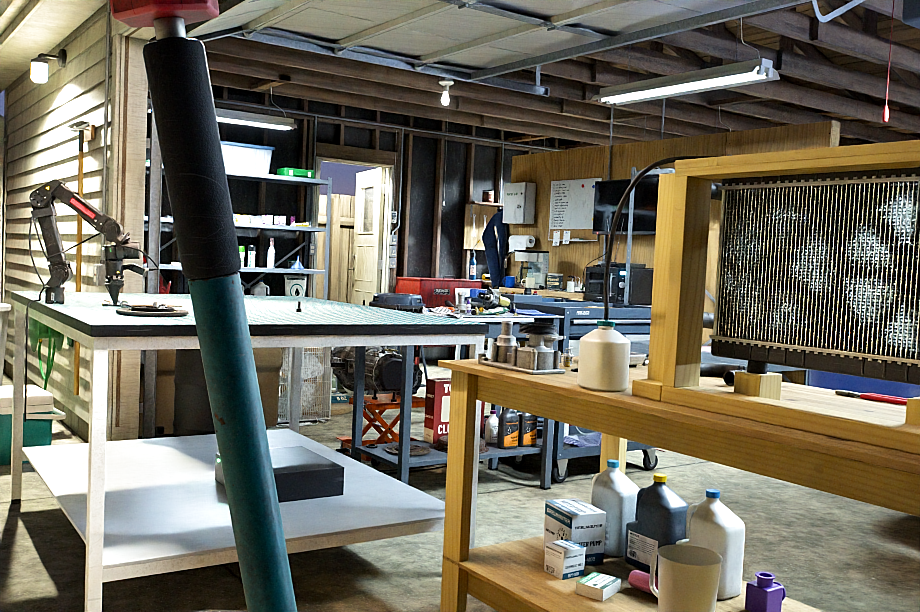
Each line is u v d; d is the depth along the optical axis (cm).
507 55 513.6
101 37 462.6
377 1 414.5
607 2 396.9
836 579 326.8
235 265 50.1
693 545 251.4
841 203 183.5
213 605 275.9
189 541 265.3
